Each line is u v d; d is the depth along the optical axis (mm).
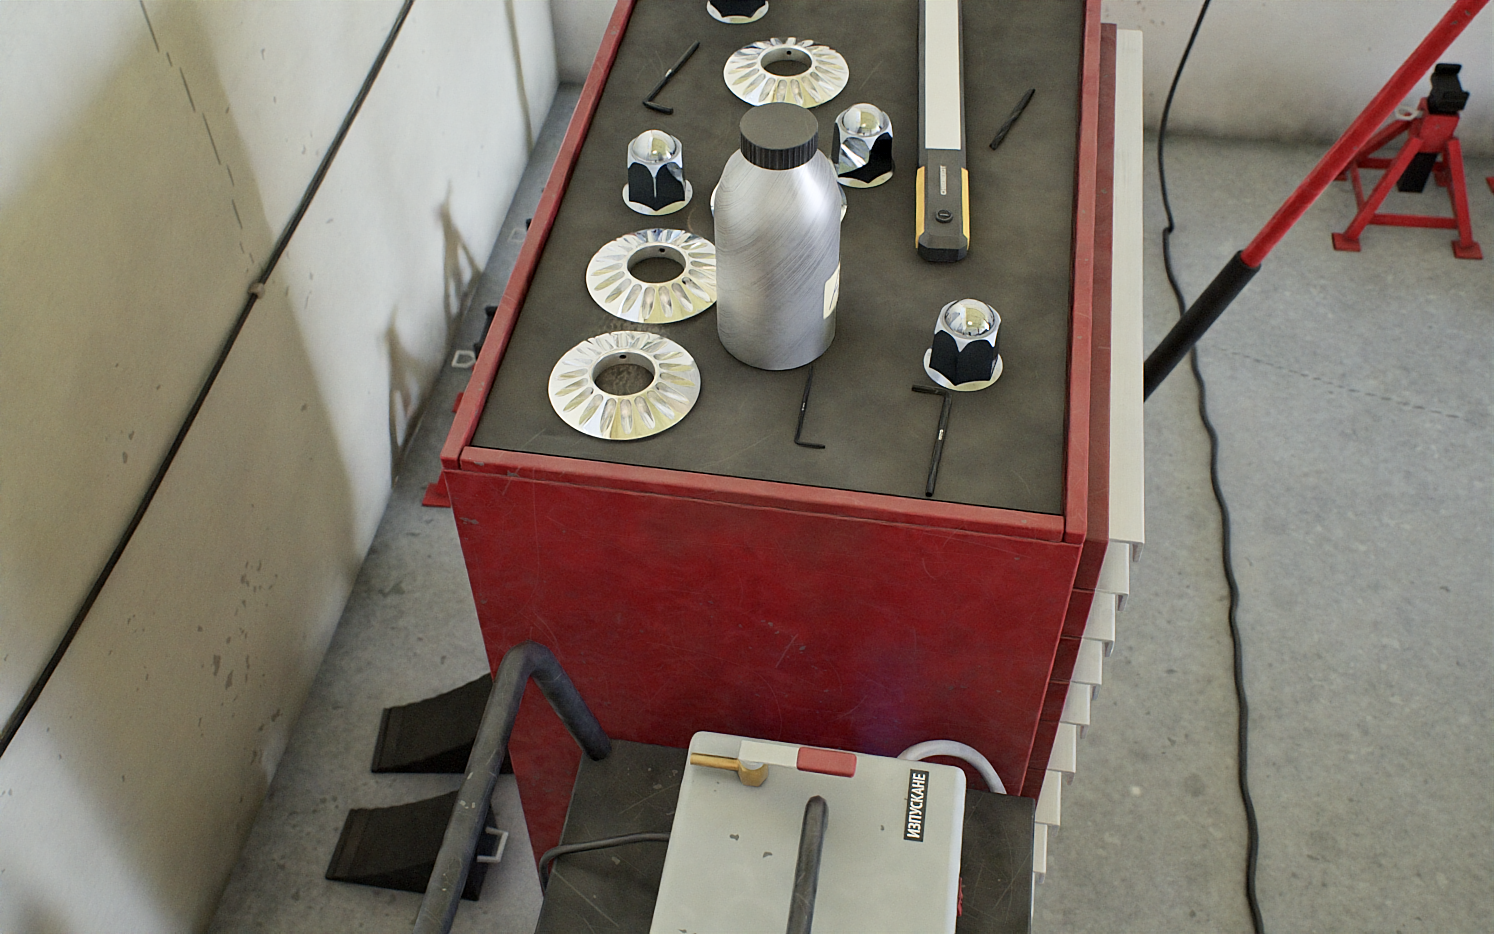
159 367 1646
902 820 965
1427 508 2366
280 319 1930
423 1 2302
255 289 1828
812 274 1061
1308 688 2157
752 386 1116
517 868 1991
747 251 1044
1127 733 2112
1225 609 2246
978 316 1080
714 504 1051
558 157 1278
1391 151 2937
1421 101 2673
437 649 2216
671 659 1204
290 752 2108
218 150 1721
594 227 1235
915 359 1132
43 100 1391
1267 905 1949
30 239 1394
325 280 2055
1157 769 2075
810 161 1022
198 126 1671
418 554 2330
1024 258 1204
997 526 1019
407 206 2331
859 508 1028
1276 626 2226
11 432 1399
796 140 1000
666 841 1070
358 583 2296
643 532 1087
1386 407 2505
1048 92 1346
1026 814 1133
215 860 1937
